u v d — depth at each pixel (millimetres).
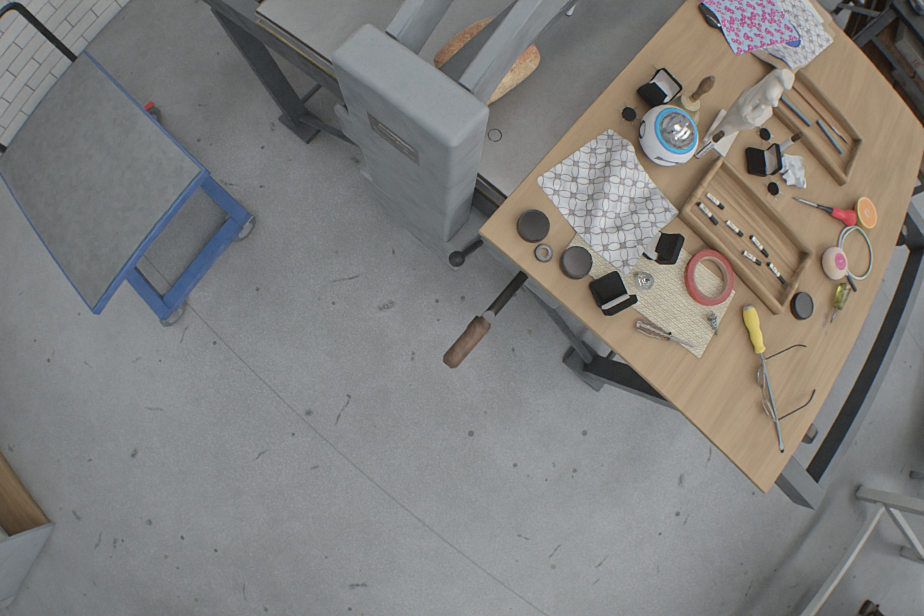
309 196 1946
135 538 1795
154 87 2012
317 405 1861
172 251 1926
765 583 1758
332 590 1781
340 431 1850
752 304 979
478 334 1071
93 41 2054
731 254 956
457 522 1812
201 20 2049
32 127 1342
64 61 1991
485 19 1076
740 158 1015
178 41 2038
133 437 1844
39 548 1752
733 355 968
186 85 2009
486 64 706
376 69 730
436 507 1819
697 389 961
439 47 1140
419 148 818
